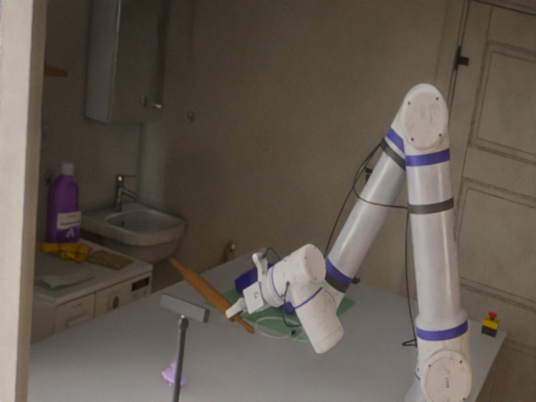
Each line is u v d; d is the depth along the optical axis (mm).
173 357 2431
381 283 3770
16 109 1550
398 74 3559
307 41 3665
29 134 1558
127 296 3072
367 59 3591
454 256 2154
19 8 1505
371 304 3386
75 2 3342
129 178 4006
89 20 3453
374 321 3192
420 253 2145
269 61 3741
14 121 1556
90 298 2838
